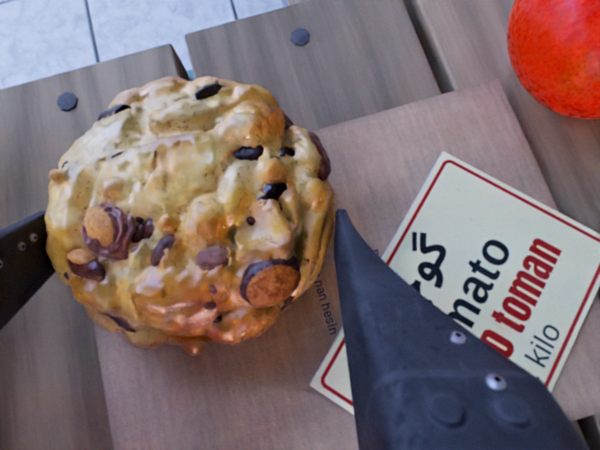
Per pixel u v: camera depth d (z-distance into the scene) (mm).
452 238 130
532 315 124
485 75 151
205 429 122
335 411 121
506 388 51
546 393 51
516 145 139
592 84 109
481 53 153
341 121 148
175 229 103
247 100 115
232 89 120
